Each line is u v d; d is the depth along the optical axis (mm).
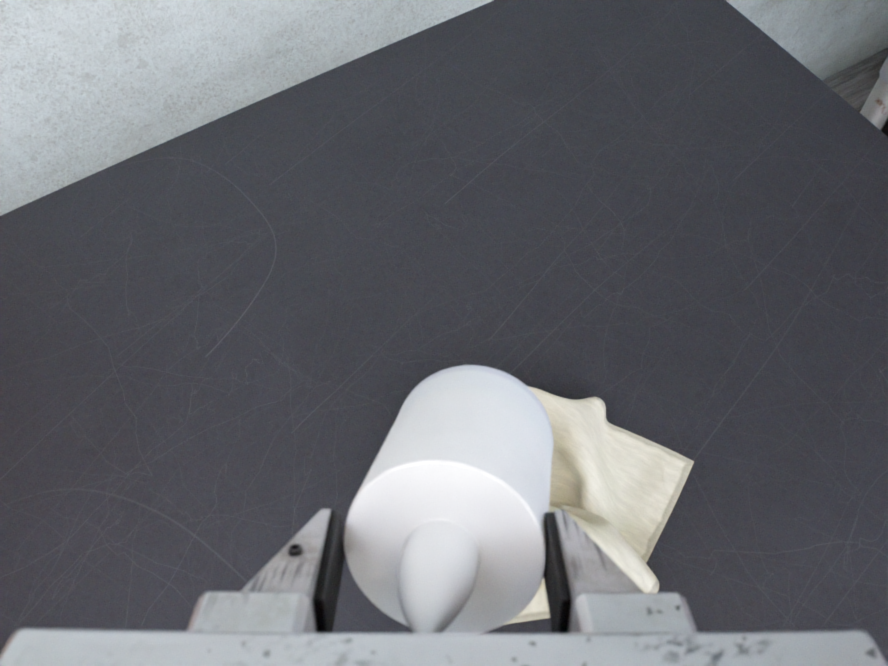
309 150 555
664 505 399
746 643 98
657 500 401
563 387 441
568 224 499
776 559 381
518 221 504
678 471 408
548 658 96
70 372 479
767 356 438
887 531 382
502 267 487
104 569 412
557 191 513
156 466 440
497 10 614
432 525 145
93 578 411
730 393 429
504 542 146
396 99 573
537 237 496
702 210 494
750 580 378
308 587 126
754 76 550
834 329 442
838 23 1468
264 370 466
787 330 445
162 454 444
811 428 414
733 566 382
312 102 580
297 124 570
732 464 408
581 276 477
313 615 129
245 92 900
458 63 586
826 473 401
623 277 474
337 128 564
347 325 476
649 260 479
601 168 520
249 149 562
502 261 489
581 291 472
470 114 557
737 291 461
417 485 145
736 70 555
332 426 442
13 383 479
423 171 534
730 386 431
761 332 446
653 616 115
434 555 136
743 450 411
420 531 144
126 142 871
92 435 455
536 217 504
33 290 515
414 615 126
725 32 576
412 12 930
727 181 504
